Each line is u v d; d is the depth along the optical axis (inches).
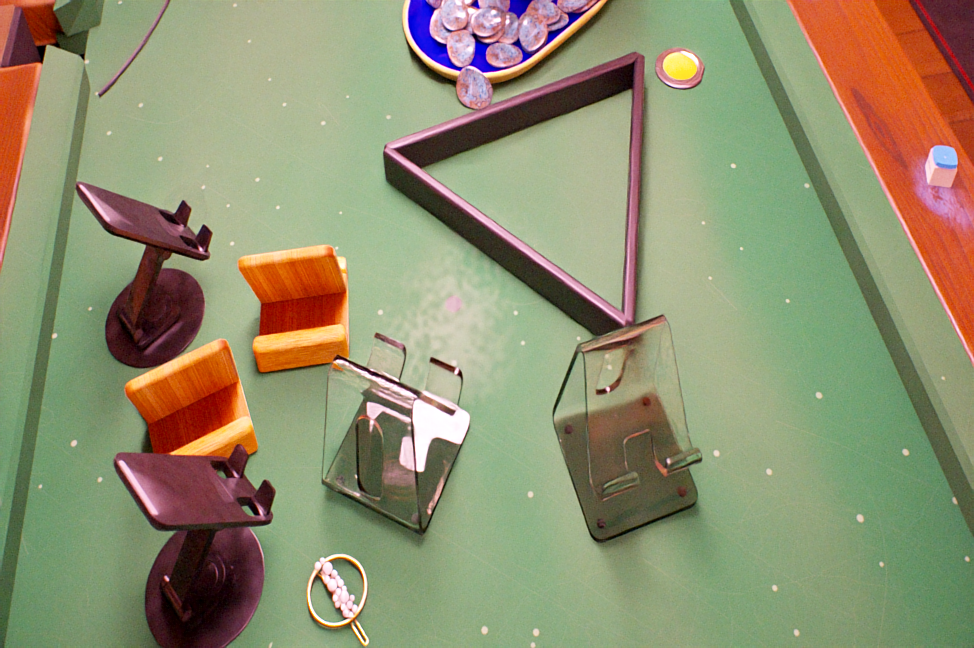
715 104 40.73
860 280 34.66
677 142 39.52
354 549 29.89
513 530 30.04
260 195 38.72
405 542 29.96
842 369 32.95
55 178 37.39
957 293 32.54
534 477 31.06
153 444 31.92
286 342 32.99
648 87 41.50
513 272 35.70
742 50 42.65
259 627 28.59
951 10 94.02
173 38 44.69
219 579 29.11
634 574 29.08
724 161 38.80
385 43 43.88
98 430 32.71
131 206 33.16
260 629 28.56
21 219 36.21
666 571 29.09
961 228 34.16
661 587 28.82
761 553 29.30
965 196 35.02
